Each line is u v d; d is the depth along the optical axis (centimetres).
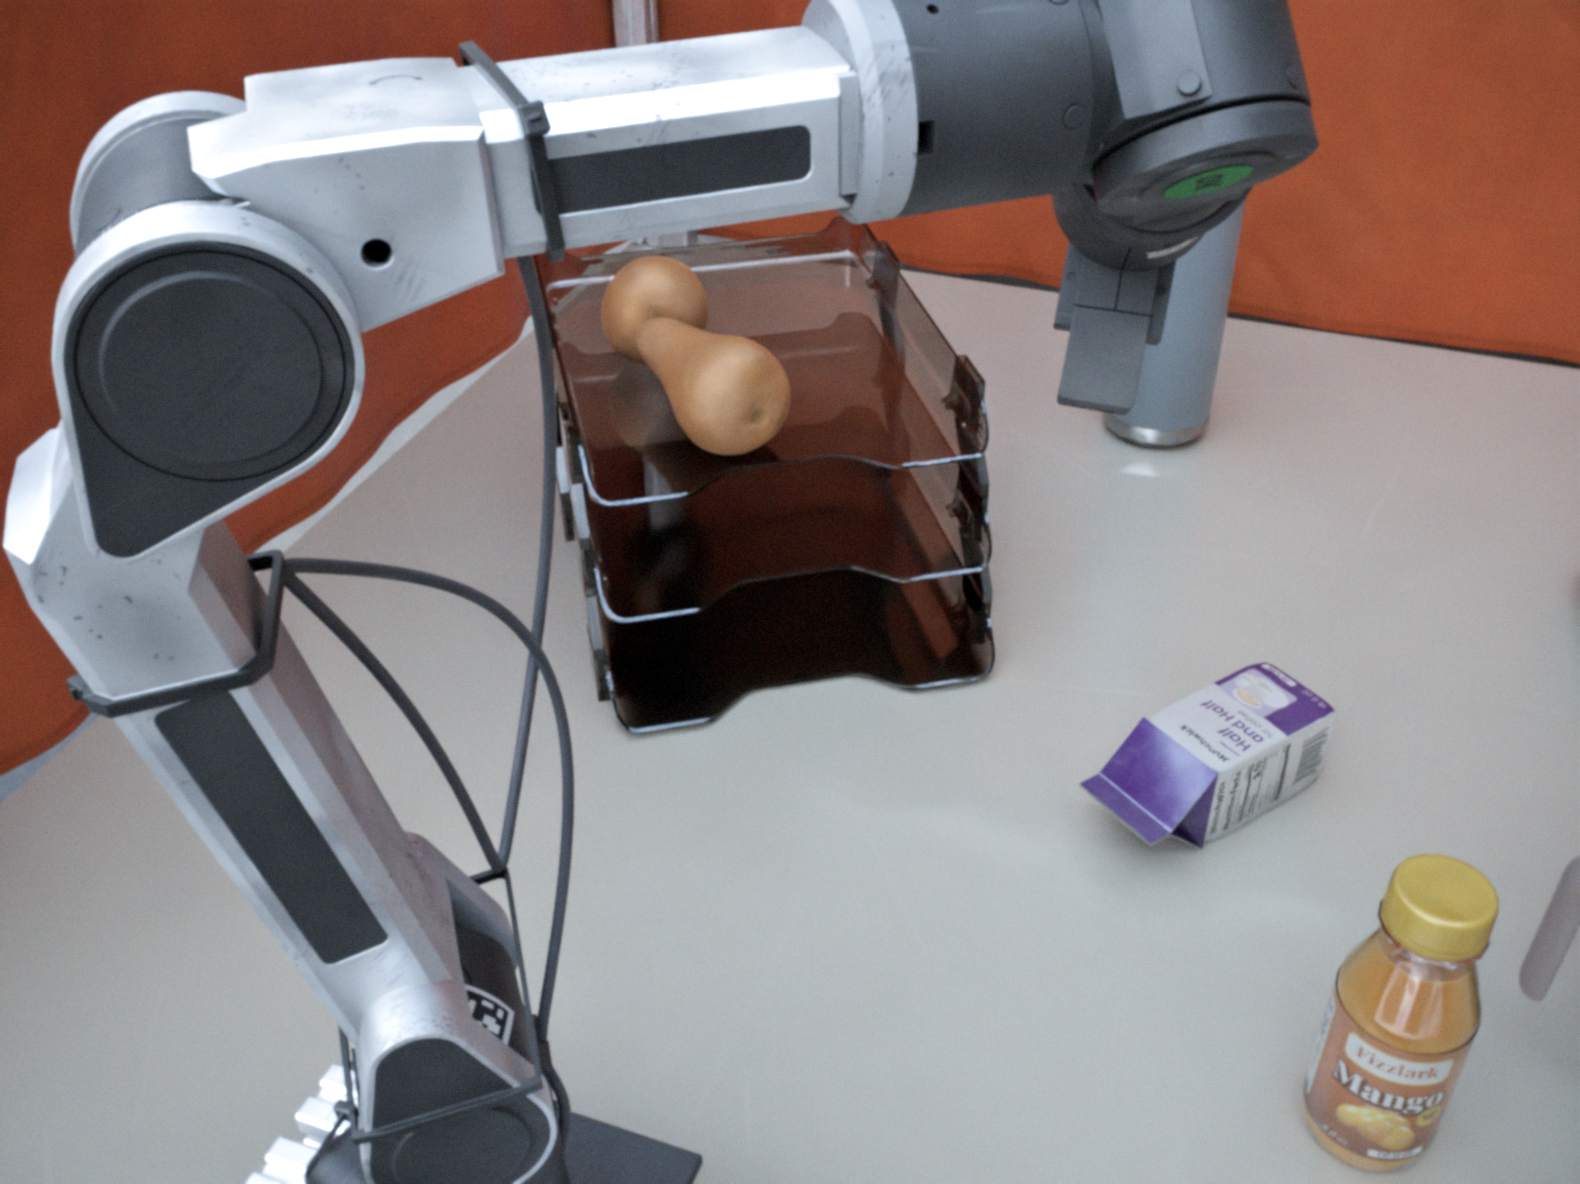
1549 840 82.4
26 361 82.4
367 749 89.0
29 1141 68.2
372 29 105.9
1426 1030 60.7
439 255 34.3
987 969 75.6
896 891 79.8
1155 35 37.3
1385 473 112.5
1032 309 134.9
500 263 35.0
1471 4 113.8
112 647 37.5
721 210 36.4
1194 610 99.2
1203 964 75.8
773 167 36.2
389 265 34.1
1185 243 50.2
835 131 36.2
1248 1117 68.7
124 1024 73.4
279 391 33.0
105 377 31.7
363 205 33.2
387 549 105.6
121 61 84.6
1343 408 120.3
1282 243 128.9
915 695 92.6
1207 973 75.3
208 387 32.5
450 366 123.9
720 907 79.0
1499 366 125.6
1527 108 116.8
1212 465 113.6
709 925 78.1
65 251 83.0
